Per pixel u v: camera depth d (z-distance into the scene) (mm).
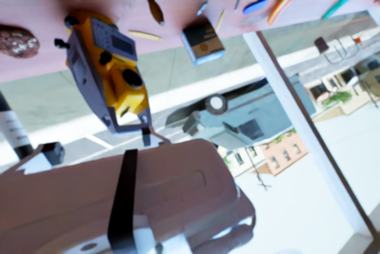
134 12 421
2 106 396
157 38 537
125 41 397
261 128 5380
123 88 346
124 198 78
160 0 422
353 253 679
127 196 79
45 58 429
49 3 324
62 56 446
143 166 110
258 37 828
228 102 5277
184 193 99
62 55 443
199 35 563
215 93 5217
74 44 330
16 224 73
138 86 363
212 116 4970
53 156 127
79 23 367
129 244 68
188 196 95
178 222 82
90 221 80
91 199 87
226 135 5434
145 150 124
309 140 791
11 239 70
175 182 105
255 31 834
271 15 687
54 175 96
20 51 369
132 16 429
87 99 338
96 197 88
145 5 417
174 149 128
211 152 131
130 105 382
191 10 497
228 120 5096
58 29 377
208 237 89
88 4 356
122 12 407
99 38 333
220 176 110
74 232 62
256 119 5419
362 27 5841
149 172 106
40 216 77
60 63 464
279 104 5894
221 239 89
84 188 91
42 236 72
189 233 86
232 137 5353
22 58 386
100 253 69
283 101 837
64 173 98
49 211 79
